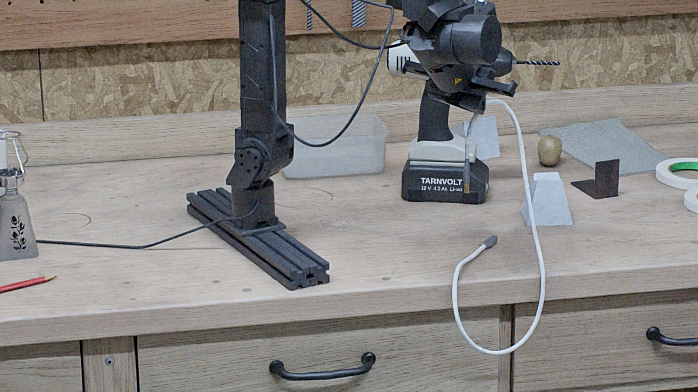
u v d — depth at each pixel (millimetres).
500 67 2553
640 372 2458
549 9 2875
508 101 2926
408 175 2611
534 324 2341
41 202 2637
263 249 2353
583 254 2409
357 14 2774
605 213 2568
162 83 2818
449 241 2462
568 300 2398
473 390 2415
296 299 2280
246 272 2355
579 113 2958
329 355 2354
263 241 2390
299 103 2874
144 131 2819
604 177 2621
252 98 2348
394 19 2829
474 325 2382
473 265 2373
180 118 2824
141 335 2291
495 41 2173
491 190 2672
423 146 2603
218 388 2338
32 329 2222
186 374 2322
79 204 2626
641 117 2983
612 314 2419
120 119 2809
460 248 2435
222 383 2337
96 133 2805
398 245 2449
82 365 2346
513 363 2417
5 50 2750
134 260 2402
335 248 2440
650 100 2976
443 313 2367
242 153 2367
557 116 2952
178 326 2260
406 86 2901
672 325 2443
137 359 2318
